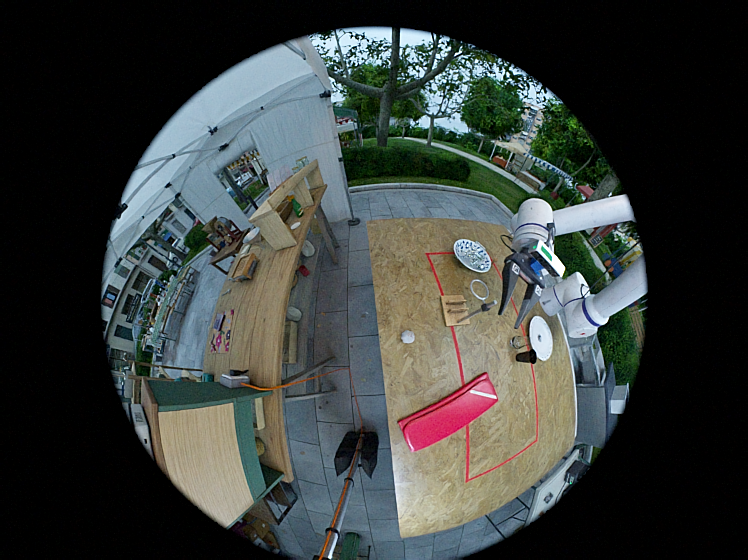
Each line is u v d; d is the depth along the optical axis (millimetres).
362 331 1312
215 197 931
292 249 680
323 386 1098
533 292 163
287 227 639
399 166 2592
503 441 240
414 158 2318
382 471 683
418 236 715
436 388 399
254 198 4074
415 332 495
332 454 780
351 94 5609
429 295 555
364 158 2350
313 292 1544
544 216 129
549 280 1357
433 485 208
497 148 9143
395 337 493
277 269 625
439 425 315
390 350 474
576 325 217
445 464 252
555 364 315
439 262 627
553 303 389
